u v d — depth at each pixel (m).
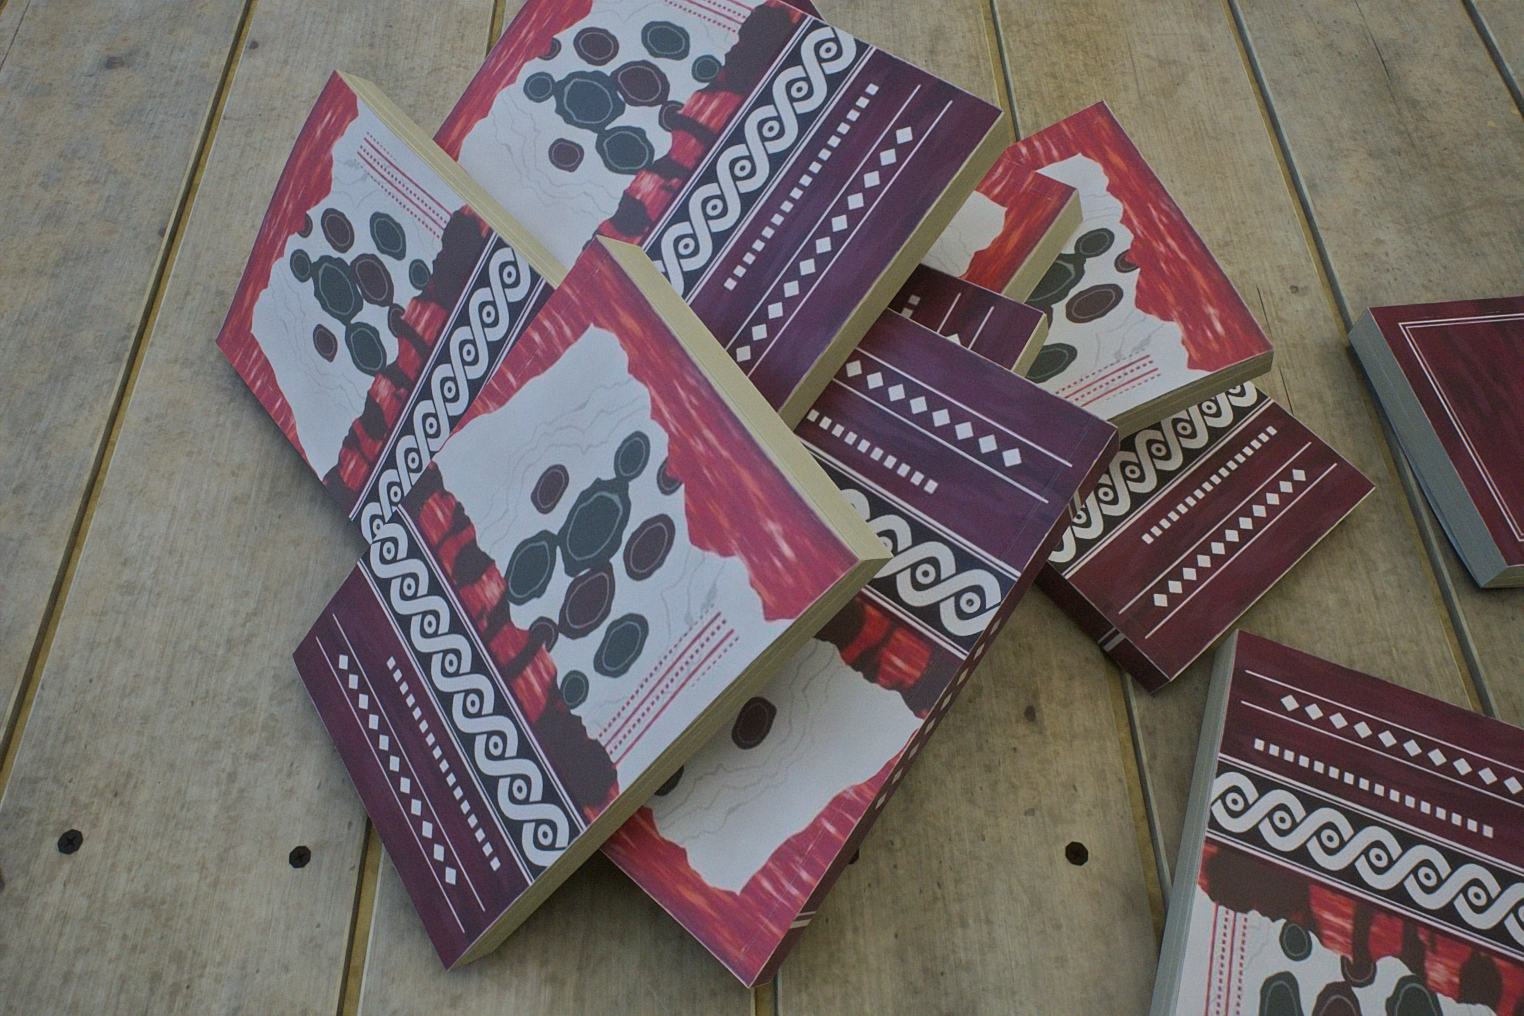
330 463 0.425
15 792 0.385
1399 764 0.376
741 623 0.284
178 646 0.413
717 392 0.292
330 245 0.417
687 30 0.387
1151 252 0.403
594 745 0.311
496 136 0.414
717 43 0.381
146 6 0.596
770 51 0.371
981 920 0.368
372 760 0.369
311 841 0.378
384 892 0.370
